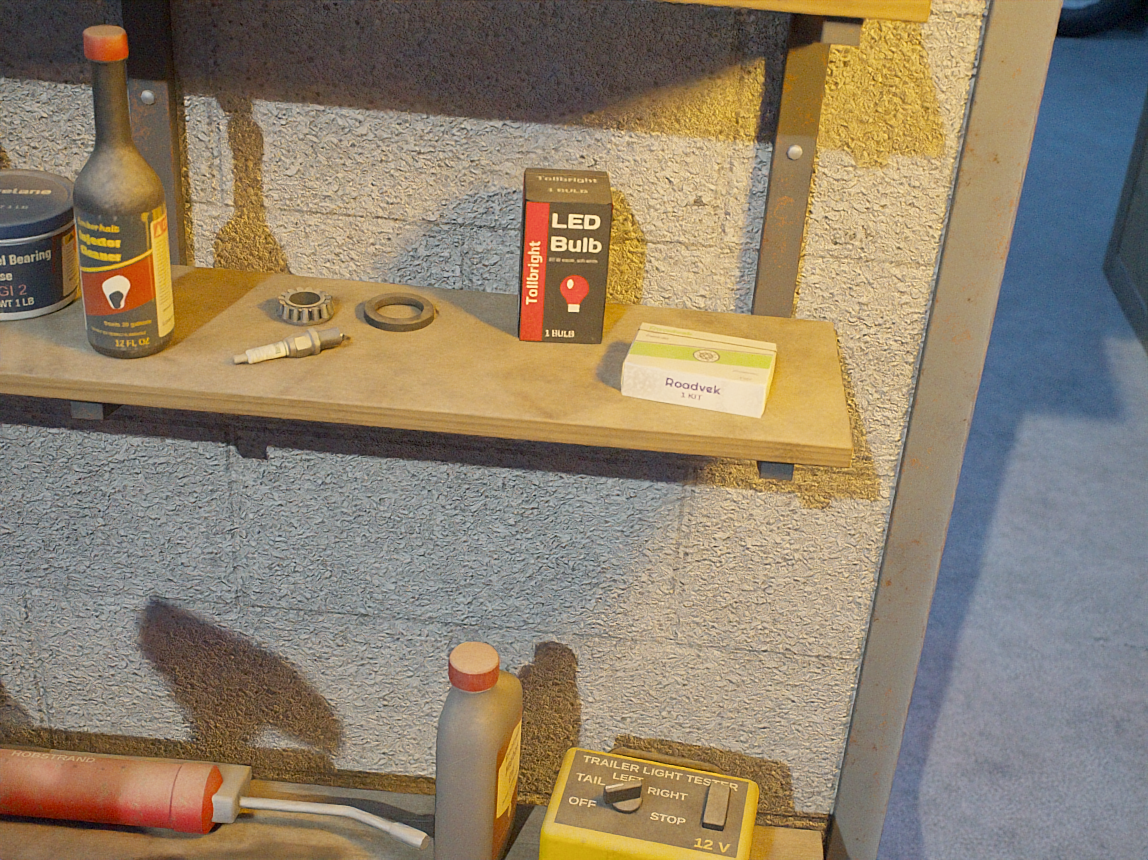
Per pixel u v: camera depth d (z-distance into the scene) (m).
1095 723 2.913
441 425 1.122
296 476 1.415
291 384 1.134
